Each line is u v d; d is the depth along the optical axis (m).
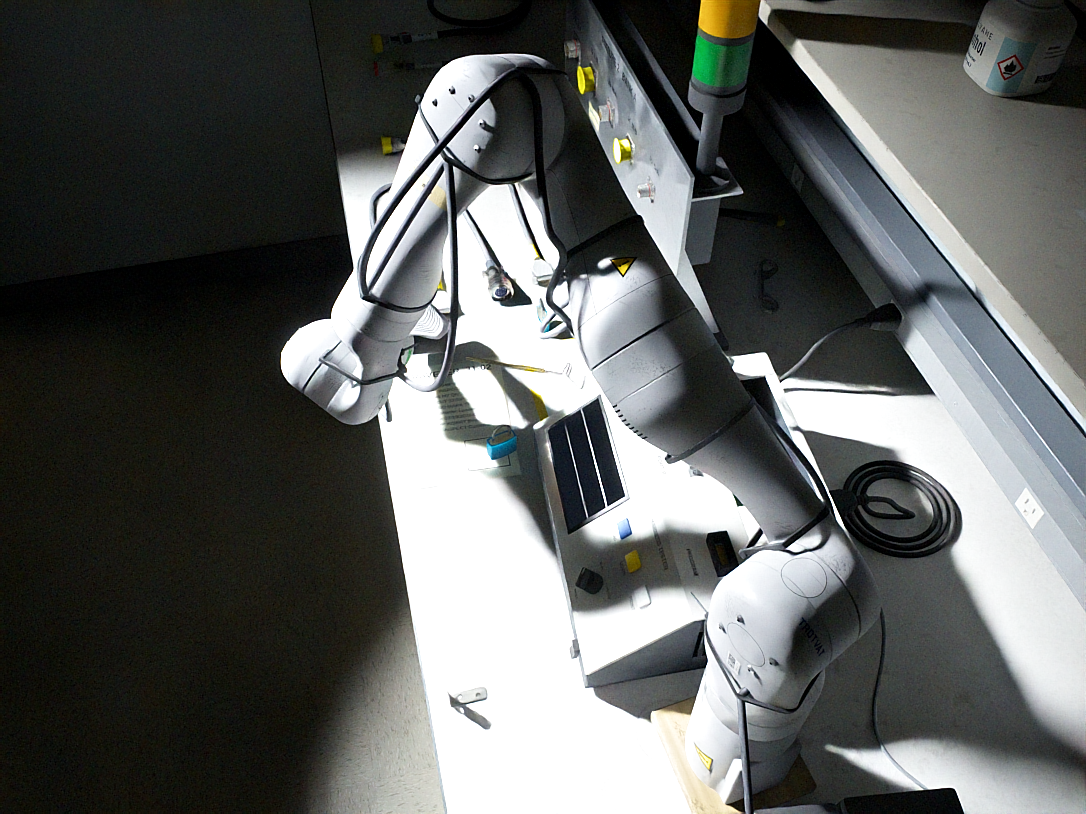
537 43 1.789
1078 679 0.955
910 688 0.947
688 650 0.909
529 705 0.932
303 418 2.285
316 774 1.725
